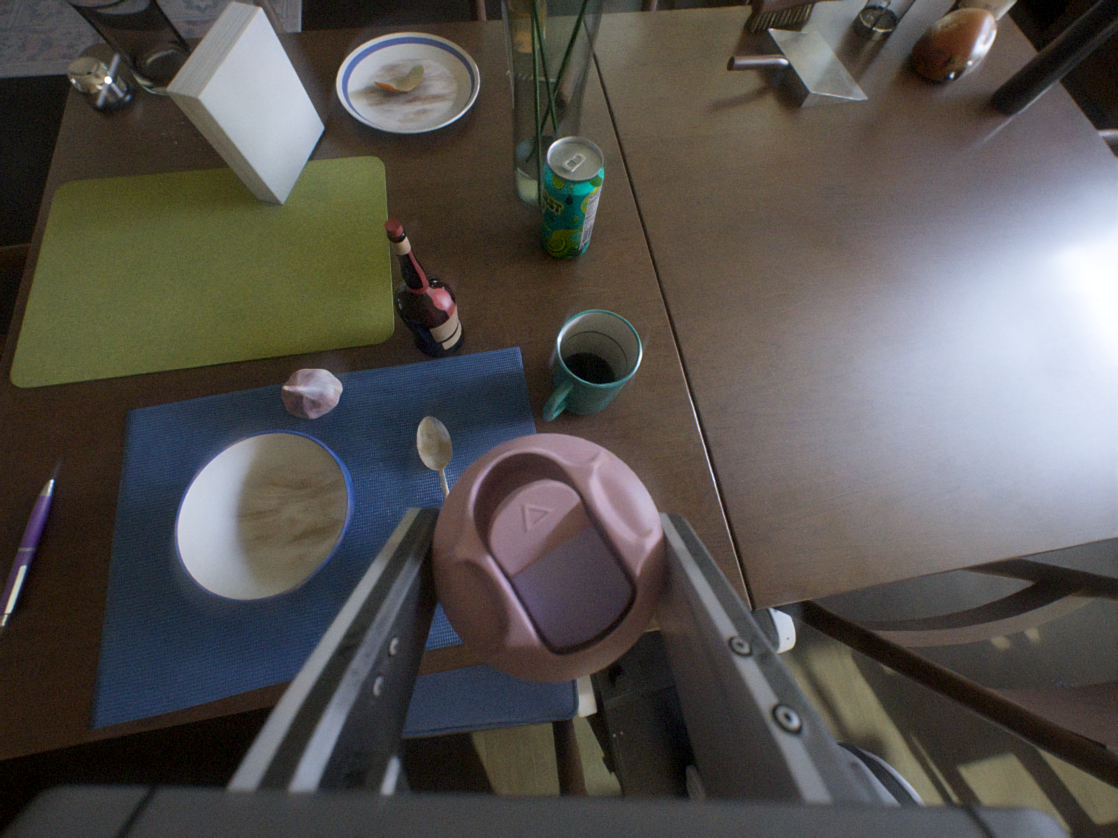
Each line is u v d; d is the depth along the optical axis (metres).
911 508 0.392
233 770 0.906
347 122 0.512
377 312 0.430
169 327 0.415
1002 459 0.411
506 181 0.494
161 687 0.322
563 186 0.361
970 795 0.950
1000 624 0.460
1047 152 0.547
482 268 0.454
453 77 0.534
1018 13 1.872
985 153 0.542
